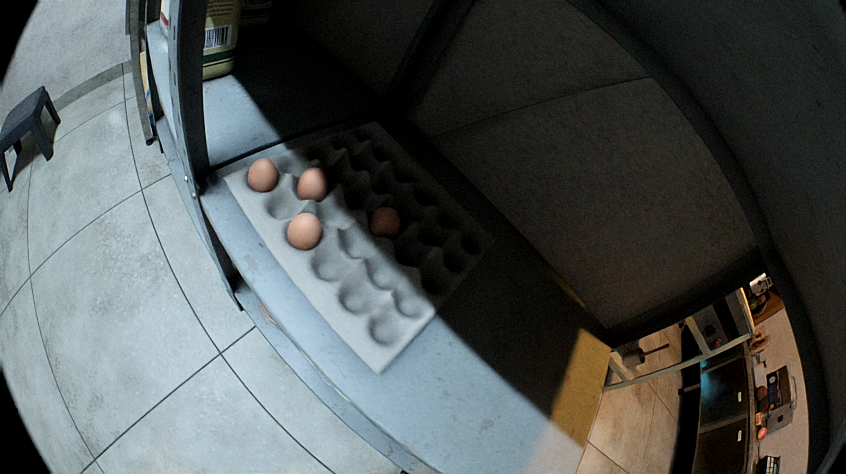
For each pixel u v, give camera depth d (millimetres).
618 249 475
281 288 290
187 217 686
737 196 272
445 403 307
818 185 51
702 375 1288
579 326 500
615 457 929
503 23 400
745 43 60
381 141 465
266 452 481
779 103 62
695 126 281
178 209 677
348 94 543
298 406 601
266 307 279
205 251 677
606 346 510
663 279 438
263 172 297
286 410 578
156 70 316
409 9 471
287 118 427
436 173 534
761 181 177
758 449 545
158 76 314
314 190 332
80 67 363
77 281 335
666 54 227
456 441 282
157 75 313
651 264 444
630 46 287
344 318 283
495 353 381
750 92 92
